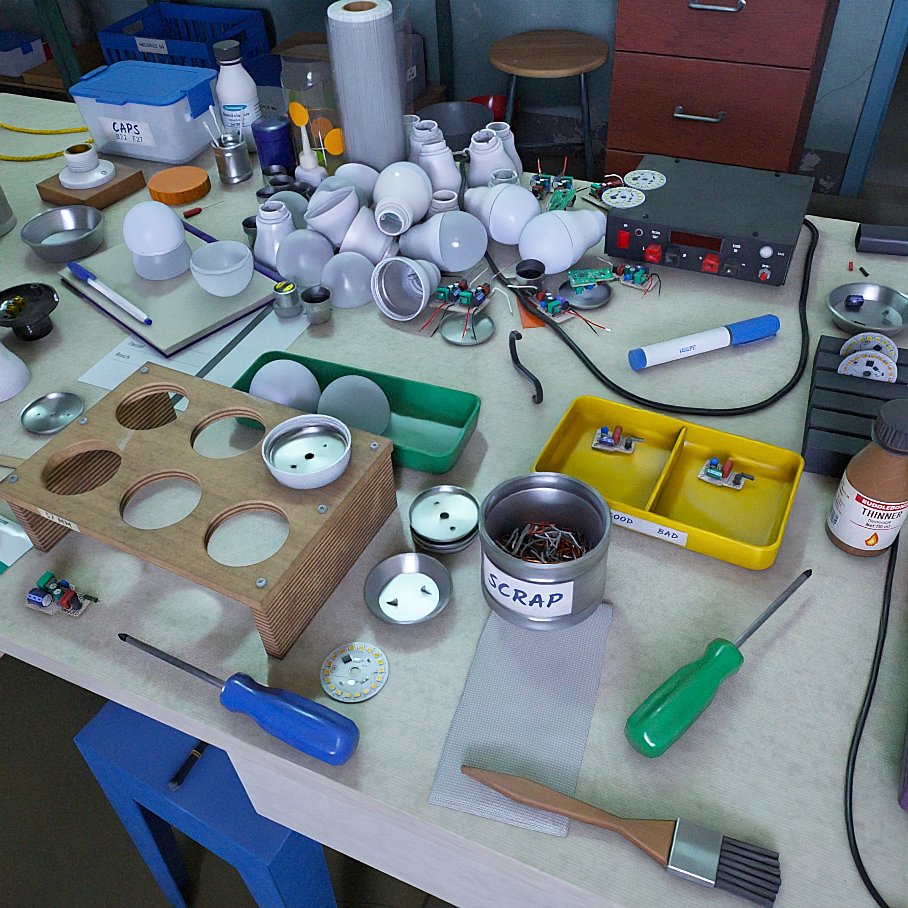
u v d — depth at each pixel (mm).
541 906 494
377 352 732
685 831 418
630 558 555
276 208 832
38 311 744
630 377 692
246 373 674
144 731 832
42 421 683
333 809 536
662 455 618
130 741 825
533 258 777
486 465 625
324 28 2775
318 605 532
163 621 536
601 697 483
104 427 579
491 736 467
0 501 621
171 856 1083
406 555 548
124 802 887
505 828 432
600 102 2559
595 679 491
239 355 737
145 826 907
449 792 445
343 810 529
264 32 2637
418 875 553
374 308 782
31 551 584
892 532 528
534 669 496
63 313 800
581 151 2687
